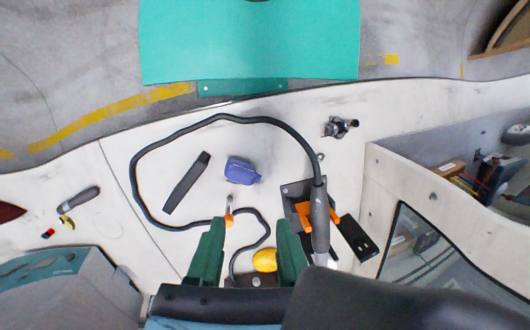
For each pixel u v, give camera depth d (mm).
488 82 351
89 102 919
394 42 1095
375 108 325
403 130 357
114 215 323
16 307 199
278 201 374
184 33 283
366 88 306
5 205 253
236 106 284
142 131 272
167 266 402
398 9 980
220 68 320
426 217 227
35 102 792
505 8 1072
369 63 1140
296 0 288
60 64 747
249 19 292
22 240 301
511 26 975
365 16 997
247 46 312
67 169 263
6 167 913
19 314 190
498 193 434
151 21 260
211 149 305
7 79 731
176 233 365
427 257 556
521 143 451
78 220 310
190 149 299
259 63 328
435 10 983
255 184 348
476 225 135
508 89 376
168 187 320
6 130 824
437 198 203
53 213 288
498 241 111
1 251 304
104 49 812
